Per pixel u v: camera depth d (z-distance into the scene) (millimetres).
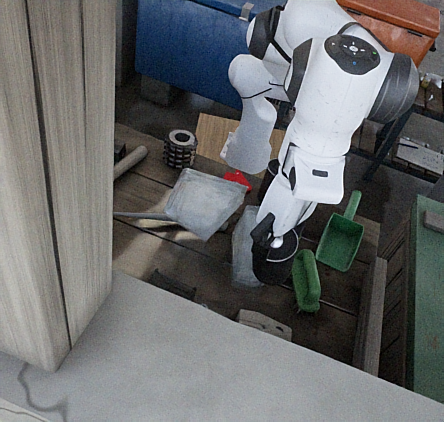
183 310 404
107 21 211
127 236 991
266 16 898
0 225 216
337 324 943
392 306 1181
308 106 526
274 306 942
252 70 1232
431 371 927
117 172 1073
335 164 570
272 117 1350
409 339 1007
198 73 2385
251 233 642
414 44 2036
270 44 922
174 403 344
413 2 2180
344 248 1101
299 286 945
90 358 355
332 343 909
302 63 561
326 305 972
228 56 2262
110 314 385
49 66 181
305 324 927
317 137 544
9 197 197
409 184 2639
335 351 897
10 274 249
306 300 906
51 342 308
